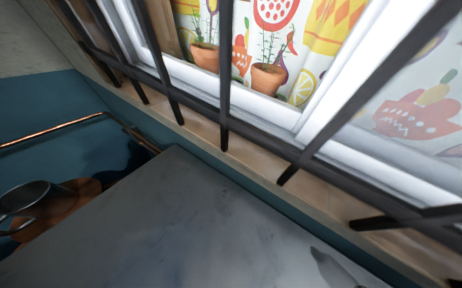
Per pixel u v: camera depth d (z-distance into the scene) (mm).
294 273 177
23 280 138
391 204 106
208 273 164
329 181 127
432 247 158
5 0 257
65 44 277
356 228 150
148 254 167
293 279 173
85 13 233
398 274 162
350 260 198
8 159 346
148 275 155
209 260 172
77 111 414
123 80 313
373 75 64
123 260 160
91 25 245
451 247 102
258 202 237
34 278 140
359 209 178
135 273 154
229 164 222
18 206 271
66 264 150
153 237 179
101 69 283
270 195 214
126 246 169
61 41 278
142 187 222
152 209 202
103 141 515
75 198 323
